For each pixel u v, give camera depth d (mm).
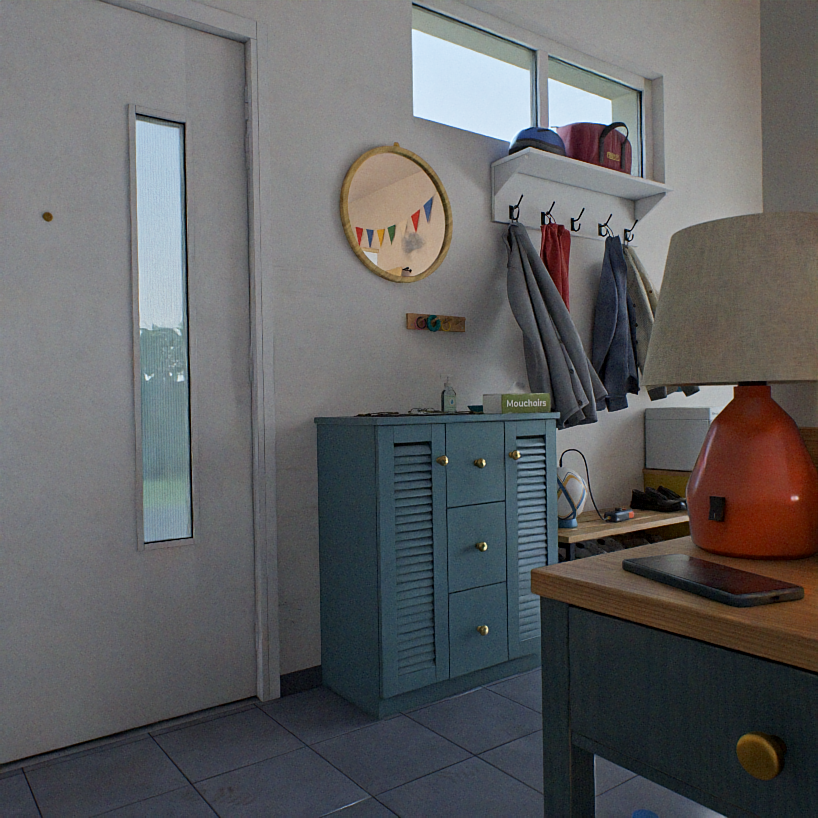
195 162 2271
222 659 2314
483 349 2939
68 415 2051
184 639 2242
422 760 1949
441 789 1801
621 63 3529
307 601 2461
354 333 2577
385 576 2188
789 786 501
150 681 2181
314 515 2478
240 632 2350
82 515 2071
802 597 571
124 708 2136
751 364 665
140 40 2174
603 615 629
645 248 3574
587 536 2724
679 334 719
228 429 2330
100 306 2103
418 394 2744
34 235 2002
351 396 2568
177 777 1882
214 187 2307
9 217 1966
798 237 679
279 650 2399
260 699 2366
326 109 2515
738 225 694
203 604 2278
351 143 2574
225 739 2093
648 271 3587
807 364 654
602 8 3391
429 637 2296
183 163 2270
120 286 2136
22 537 1981
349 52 2572
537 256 2921
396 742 2055
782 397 896
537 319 2788
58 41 2041
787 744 502
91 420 2087
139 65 2172
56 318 2034
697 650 556
